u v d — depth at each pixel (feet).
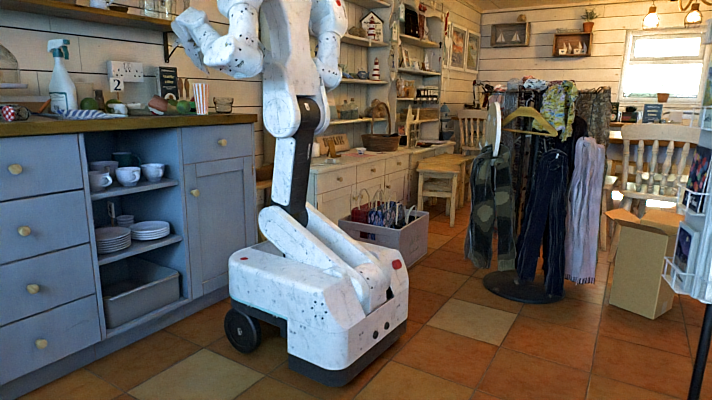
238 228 7.150
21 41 5.596
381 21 12.019
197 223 6.417
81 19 6.070
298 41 5.361
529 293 7.544
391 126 13.003
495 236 8.304
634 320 6.842
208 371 5.416
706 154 3.697
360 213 8.973
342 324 4.807
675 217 7.228
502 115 7.807
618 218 7.274
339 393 5.055
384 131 12.632
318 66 5.649
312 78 5.583
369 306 5.259
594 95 6.995
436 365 5.614
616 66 18.117
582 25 18.482
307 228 6.113
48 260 4.792
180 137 5.994
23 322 4.662
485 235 7.324
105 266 6.755
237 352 5.824
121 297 5.572
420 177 11.479
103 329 5.417
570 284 8.137
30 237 4.617
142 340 6.067
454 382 5.291
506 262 7.283
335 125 11.577
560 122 6.377
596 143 6.663
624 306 7.191
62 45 5.199
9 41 5.490
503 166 7.021
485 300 7.439
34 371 4.999
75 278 5.058
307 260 5.513
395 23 11.954
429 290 7.789
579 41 18.597
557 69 19.266
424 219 9.263
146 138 6.308
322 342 4.857
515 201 7.303
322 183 9.093
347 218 9.100
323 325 4.808
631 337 6.349
